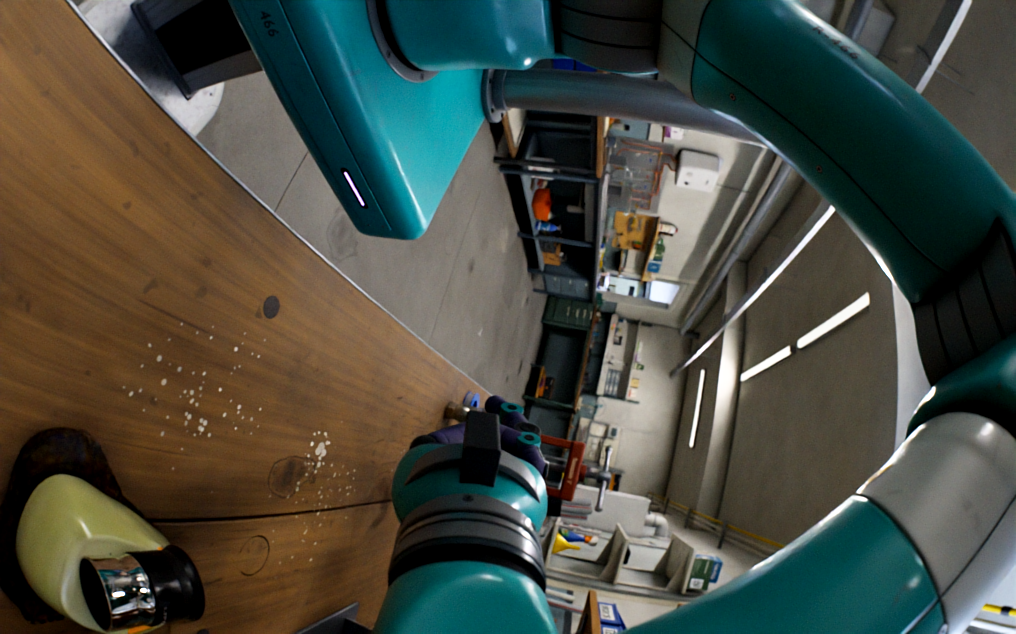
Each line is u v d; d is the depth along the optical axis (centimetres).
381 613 10.1
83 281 11.0
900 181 10.6
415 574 11.0
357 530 39.8
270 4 15.9
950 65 92.6
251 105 96.6
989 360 7.1
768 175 316.2
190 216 16.7
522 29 22.6
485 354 411.2
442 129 35.1
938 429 7.5
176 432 17.4
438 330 283.5
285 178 121.1
